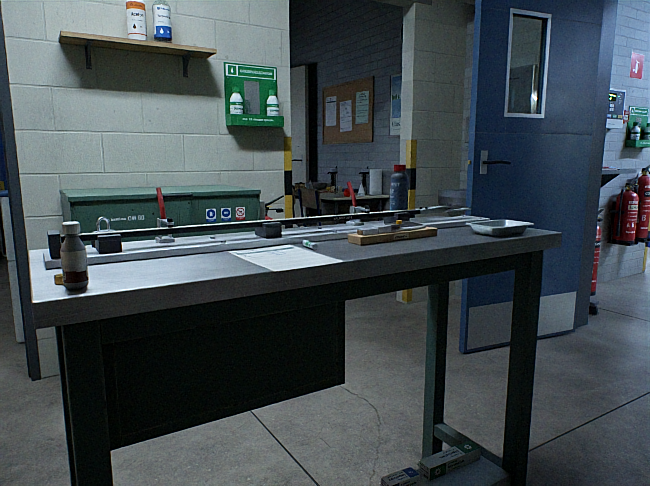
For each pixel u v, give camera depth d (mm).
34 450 1820
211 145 2690
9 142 2197
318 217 1175
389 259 985
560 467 1715
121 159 2461
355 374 2455
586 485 1621
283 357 975
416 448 1829
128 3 2270
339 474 1679
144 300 742
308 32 5417
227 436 1910
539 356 2674
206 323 832
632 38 3959
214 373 902
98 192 2113
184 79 2564
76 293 707
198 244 1016
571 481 1641
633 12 3914
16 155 2218
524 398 1343
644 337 2953
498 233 1212
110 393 809
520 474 1386
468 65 3561
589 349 2770
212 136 2686
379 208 4472
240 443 1863
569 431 1940
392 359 2637
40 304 670
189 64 2567
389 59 4298
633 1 3892
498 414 2070
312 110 5495
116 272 837
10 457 1778
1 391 2283
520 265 1256
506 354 2702
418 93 3396
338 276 925
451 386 2324
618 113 3849
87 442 753
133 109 2456
